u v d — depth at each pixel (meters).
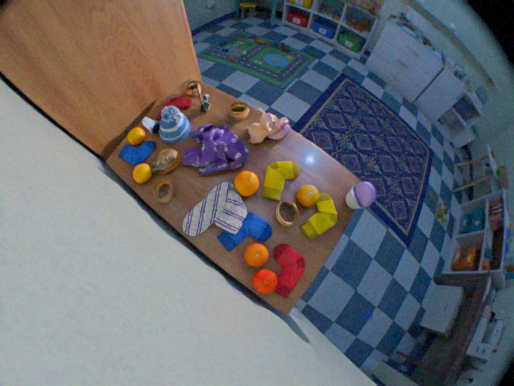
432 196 1.378
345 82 1.686
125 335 0.089
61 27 0.171
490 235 0.688
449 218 1.313
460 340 0.476
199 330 0.161
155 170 0.565
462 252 1.033
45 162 0.176
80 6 0.161
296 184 0.556
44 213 0.110
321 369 0.239
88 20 0.221
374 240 1.333
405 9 0.681
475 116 0.835
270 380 0.139
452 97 0.990
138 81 0.551
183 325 0.150
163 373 0.080
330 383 0.191
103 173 0.486
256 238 0.519
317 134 1.536
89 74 0.370
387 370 0.930
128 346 0.082
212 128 0.595
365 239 1.339
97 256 0.140
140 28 0.378
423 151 1.486
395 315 1.178
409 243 1.299
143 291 0.155
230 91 1.673
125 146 0.598
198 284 0.297
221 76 1.729
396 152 1.486
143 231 0.332
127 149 0.593
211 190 0.562
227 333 0.194
